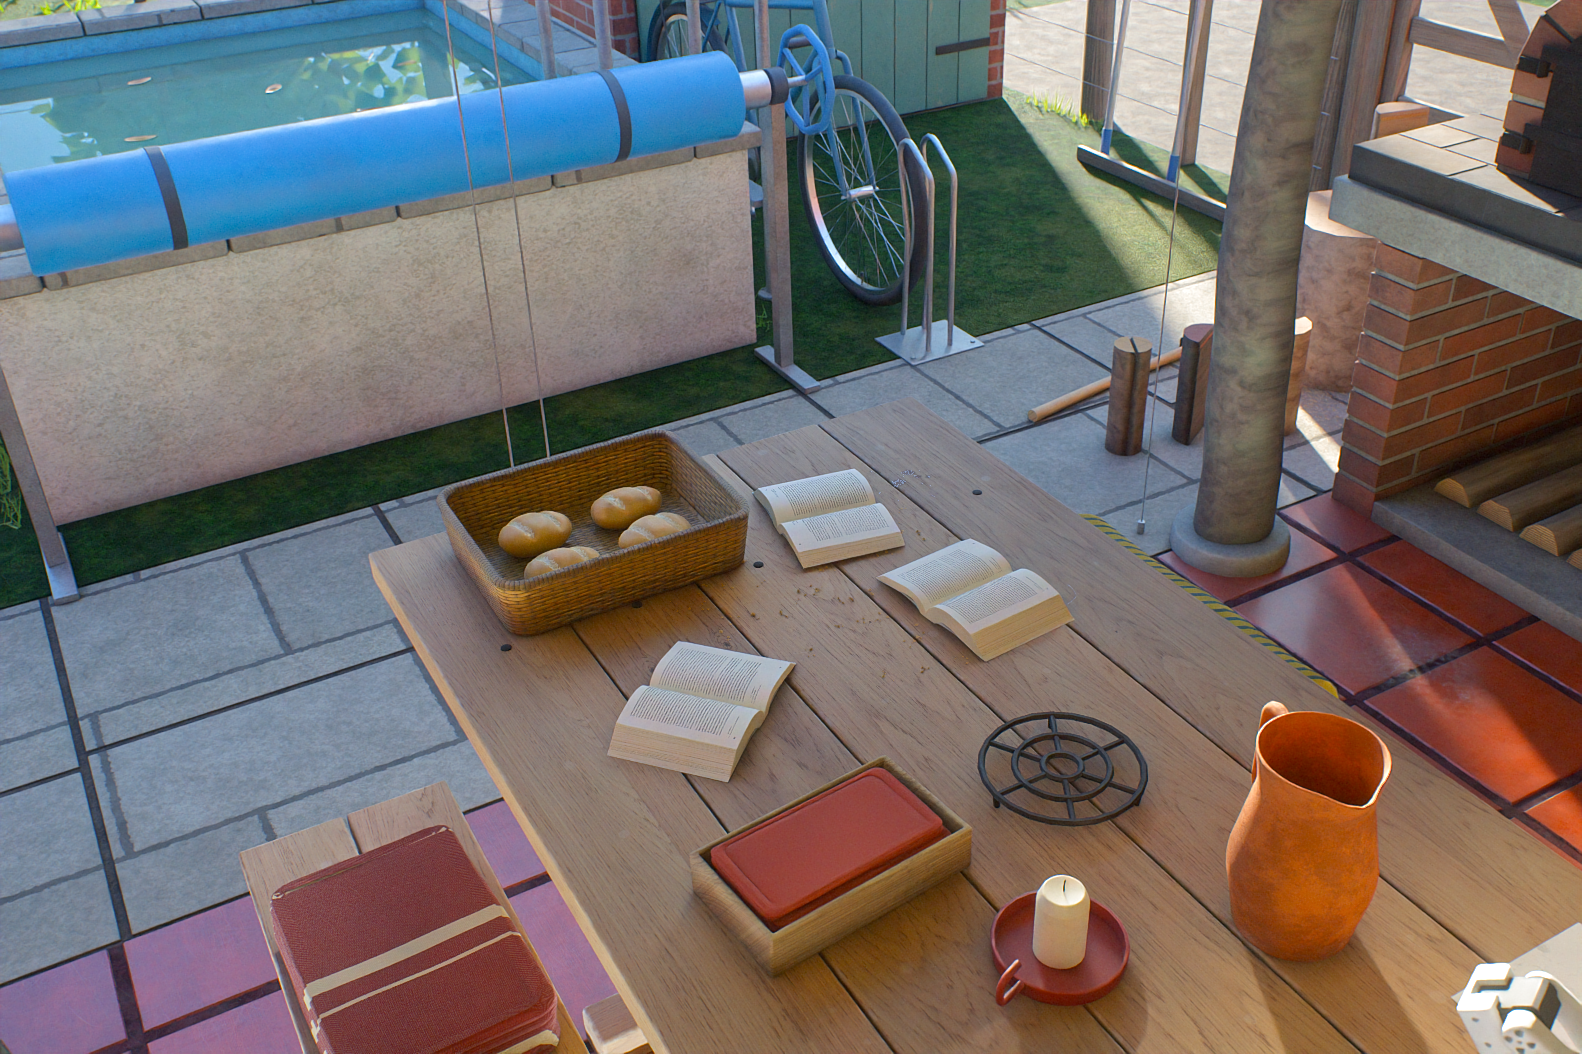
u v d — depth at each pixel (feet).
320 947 5.701
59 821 8.858
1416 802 5.114
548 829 5.111
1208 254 15.721
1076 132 19.250
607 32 12.979
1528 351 11.324
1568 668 9.714
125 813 8.901
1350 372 12.924
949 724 5.526
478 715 5.638
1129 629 5.991
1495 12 14.166
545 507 6.773
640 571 6.145
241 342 11.766
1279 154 9.288
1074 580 6.292
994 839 5.018
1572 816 8.572
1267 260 9.649
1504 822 5.023
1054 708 5.587
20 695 9.889
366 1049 5.301
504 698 5.720
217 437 12.013
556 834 5.089
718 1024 4.402
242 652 10.229
